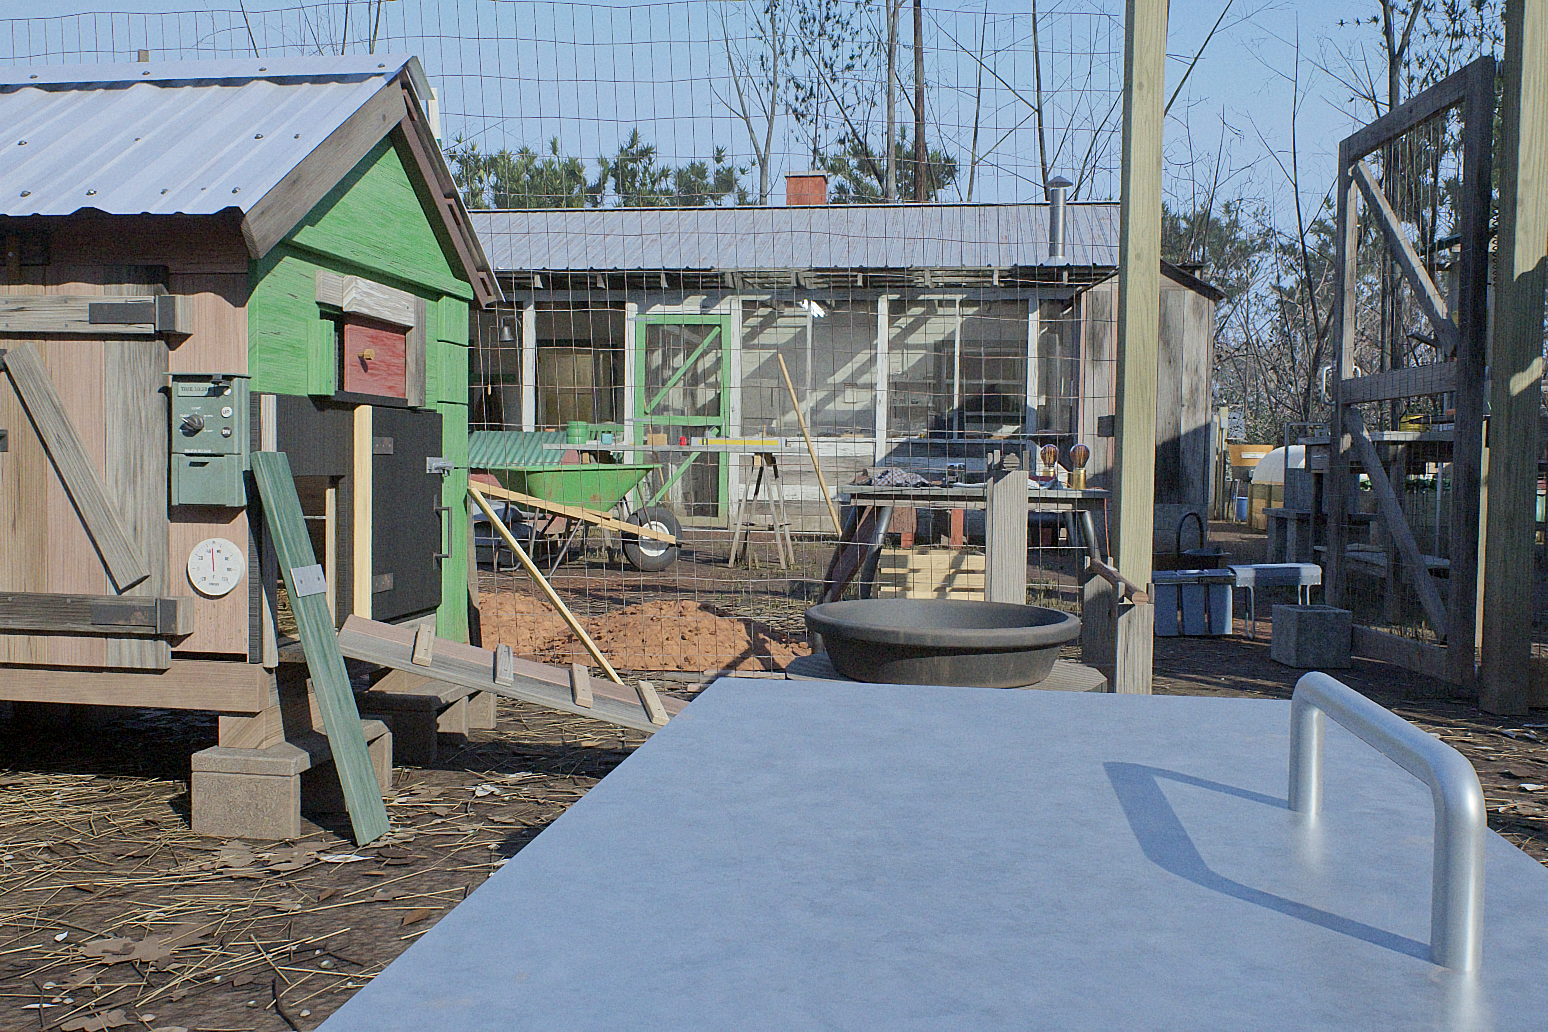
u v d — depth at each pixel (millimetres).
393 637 2504
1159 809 320
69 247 2297
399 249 2805
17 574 2314
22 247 2288
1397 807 325
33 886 1983
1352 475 7184
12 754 2838
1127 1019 198
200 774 2258
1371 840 296
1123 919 242
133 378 2266
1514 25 3505
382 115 2575
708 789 333
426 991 204
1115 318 9568
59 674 2333
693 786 335
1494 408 3572
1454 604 3669
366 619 2570
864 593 3724
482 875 2065
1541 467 9177
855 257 16351
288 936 1795
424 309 2849
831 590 4147
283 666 2361
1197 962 221
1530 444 3510
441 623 3038
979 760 370
